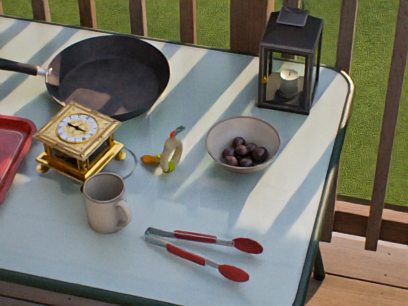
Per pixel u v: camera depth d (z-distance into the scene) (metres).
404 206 3.090
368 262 2.901
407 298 2.810
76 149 2.053
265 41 2.168
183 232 2.004
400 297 2.813
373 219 2.762
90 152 2.050
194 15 2.456
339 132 2.236
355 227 2.839
